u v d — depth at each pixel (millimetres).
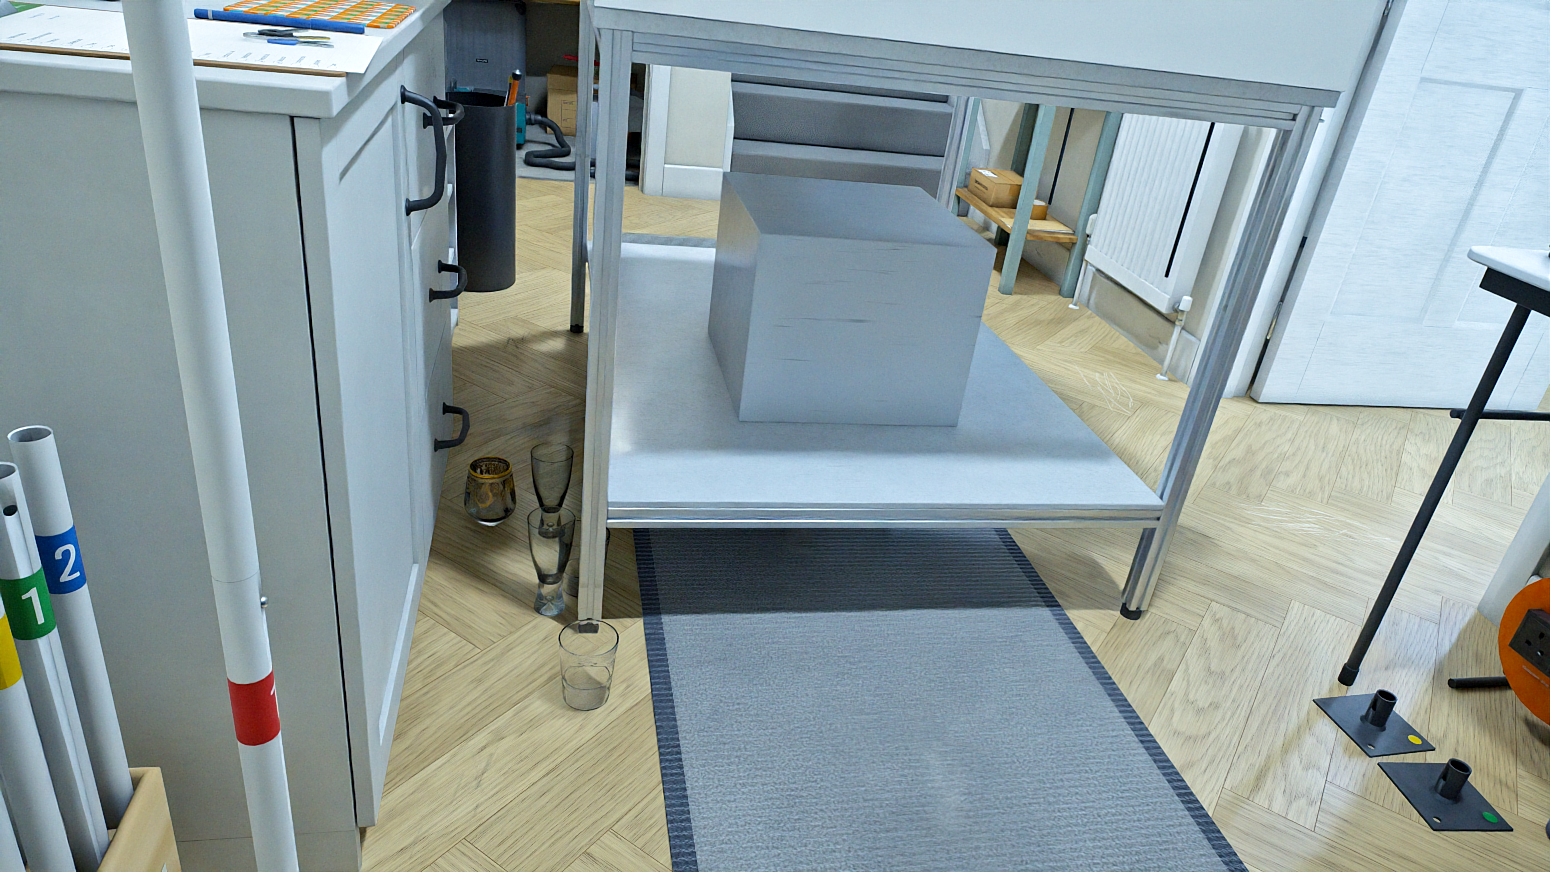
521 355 2351
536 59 4811
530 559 1637
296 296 789
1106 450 1737
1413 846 1312
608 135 1169
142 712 937
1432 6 2226
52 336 768
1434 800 1388
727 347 1778
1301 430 2528
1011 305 3146
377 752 1058
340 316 823
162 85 458
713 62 1153
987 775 1324
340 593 921
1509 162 2451
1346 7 1250
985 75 1219
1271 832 1303
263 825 666
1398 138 2373
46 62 678
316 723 980
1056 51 1206
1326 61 1278
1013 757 1359
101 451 816
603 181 1191
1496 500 2298
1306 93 1299
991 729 1403
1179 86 1262
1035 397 1910
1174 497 1595
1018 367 2039
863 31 1153
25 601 675
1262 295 2534
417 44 1253
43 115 699
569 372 2300
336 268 804
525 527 1718
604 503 1394
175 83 460
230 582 579
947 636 1581
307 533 885
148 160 474
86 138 711
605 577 1619
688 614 1550
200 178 485
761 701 1397
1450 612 1840
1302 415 2619
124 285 761
